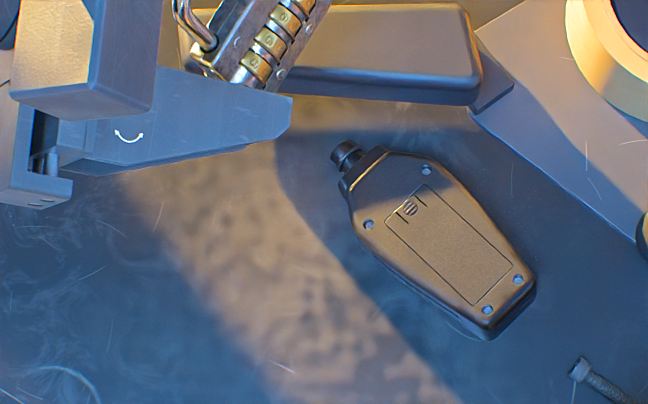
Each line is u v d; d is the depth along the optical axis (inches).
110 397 23.73
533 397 23.56
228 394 23.69
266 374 23.76
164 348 23.89
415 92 23.42
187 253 24.25
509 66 24.77
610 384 23.35
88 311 24.07
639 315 23.82
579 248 24.11
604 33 22.87
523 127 24.51
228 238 24.30
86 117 14.41
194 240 24.30
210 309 24.03
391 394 23.63
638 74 22.70
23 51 13.88
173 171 24.59
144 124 16.90
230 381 23.74
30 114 16.03
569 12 24.35
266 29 18.44
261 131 17.83
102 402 23.71
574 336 23.77
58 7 13.76
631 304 23.87
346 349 23.82
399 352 23.78
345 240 24.24
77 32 13.54
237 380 23.74
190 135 17.24
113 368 23.84
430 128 24.65
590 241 24.13
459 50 23.14
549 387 23.59
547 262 24.07
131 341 23.93
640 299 23.88
